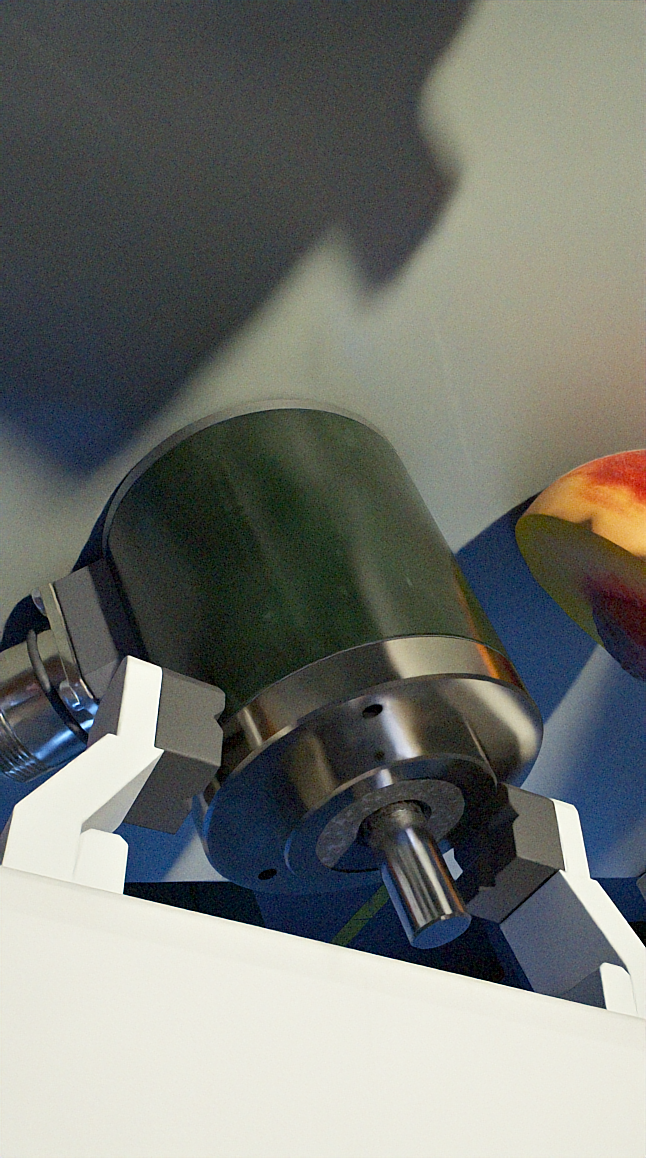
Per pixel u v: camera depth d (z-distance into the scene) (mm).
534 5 155
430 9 151
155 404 184
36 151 146
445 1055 138
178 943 127
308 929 2232
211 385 185
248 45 146
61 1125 109
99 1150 109
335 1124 125
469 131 167
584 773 349
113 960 121
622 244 193
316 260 174
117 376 177
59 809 138
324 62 151
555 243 188
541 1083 144
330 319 183
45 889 123
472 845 195
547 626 277
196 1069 119
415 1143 129
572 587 244
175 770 158
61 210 153
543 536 226
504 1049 144
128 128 148
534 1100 142
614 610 225
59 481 188
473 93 162
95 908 124
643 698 325
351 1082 129
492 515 237
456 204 175
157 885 510
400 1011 138
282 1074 125
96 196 154
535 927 190
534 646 282
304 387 192
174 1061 119
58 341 168
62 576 205
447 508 230
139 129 149
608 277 198
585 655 295
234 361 183
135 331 172
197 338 177
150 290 167
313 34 148
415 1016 139
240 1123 119
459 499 229
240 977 129
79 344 170
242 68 148
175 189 157
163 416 186
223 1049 122
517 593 262
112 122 147
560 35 160
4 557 197
